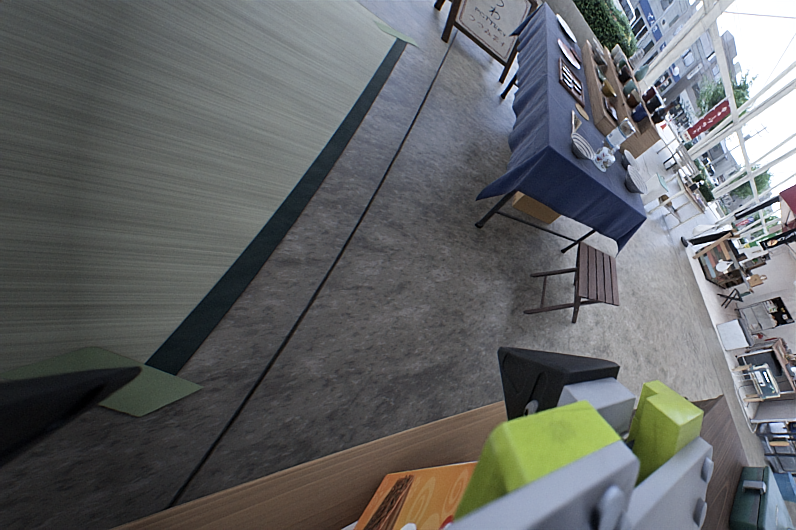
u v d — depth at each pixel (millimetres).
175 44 687
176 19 711
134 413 463
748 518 454
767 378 3018
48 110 539
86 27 614
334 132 835
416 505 150
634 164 1298
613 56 1596
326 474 183
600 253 1165
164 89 638
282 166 709
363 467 195
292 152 737
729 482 524
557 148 740
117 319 486
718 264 4474
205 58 710
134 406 465
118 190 541
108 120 572
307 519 173
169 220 559
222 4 793
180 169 597
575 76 1208
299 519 172
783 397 3697
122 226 526
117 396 460
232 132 676
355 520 185
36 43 567
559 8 3777
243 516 161
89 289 483
